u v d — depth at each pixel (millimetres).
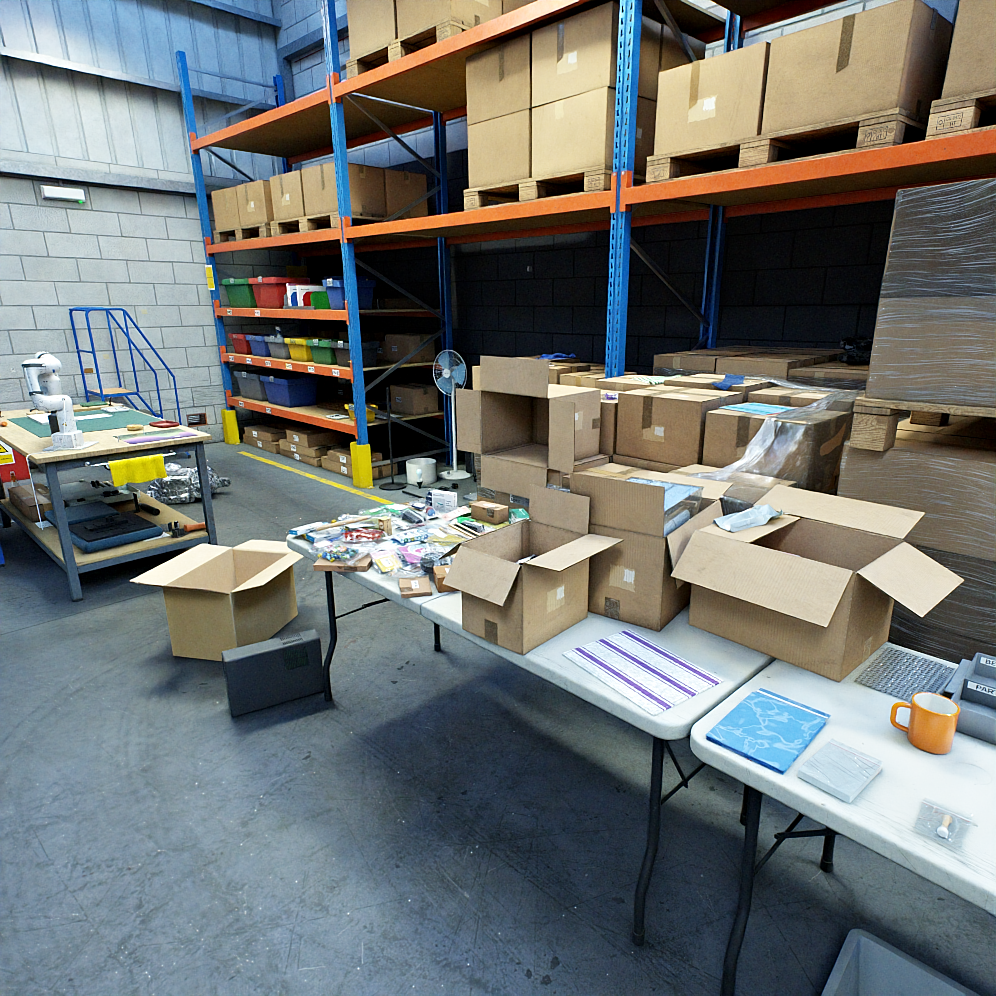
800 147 3374
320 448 7445
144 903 1984
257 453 7629
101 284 7094
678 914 1921
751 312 4638
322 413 6845
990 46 2600
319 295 6435
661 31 3956
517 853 2125
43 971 1804
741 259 4615
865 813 1265
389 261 7361
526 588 1765
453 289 6720
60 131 6801
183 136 7548
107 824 2278
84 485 5333
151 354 7538
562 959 1796
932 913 1935
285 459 7333
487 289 6383
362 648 3361
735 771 1406
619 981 1741
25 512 4722
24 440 4088
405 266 7179
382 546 2582
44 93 6683
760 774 1367
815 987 1731
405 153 6810
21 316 6698
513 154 4297
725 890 1996
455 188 6410
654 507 1835
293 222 6393
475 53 4591
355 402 6064
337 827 2238
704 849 2138
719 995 1709
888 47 2809
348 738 2680
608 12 3651
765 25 4057
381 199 6013
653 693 1629
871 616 1742
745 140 3247
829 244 4213
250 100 7775
